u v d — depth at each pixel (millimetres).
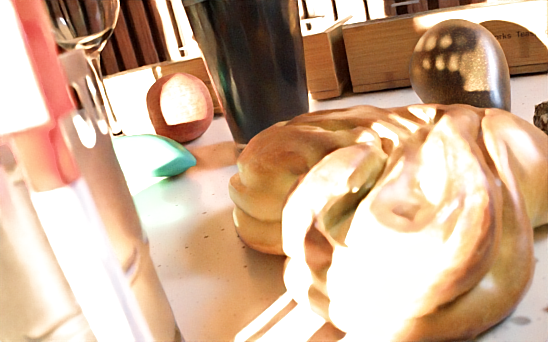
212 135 421
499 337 128
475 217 133
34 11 70
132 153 321
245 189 200
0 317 93
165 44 726
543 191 156
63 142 78
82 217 81
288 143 189
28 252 95
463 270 122
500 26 364
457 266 123
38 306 98
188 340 162
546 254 156
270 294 178
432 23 383
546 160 160
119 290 88
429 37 291
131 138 325
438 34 285
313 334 151
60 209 78
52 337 101
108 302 86
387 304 126
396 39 400
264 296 177
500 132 165
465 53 265
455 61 266
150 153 319
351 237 138
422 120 198
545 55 361
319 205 147
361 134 182
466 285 125
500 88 250
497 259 134
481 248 125
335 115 205
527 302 137
